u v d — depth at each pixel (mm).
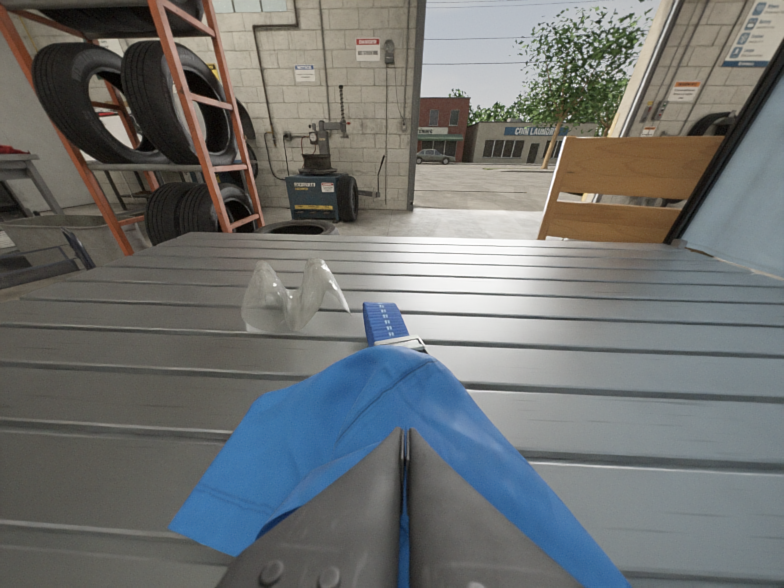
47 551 132
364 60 3392
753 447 183
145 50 1130
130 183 4469
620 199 4038
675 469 180
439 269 463
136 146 1707
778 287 421
